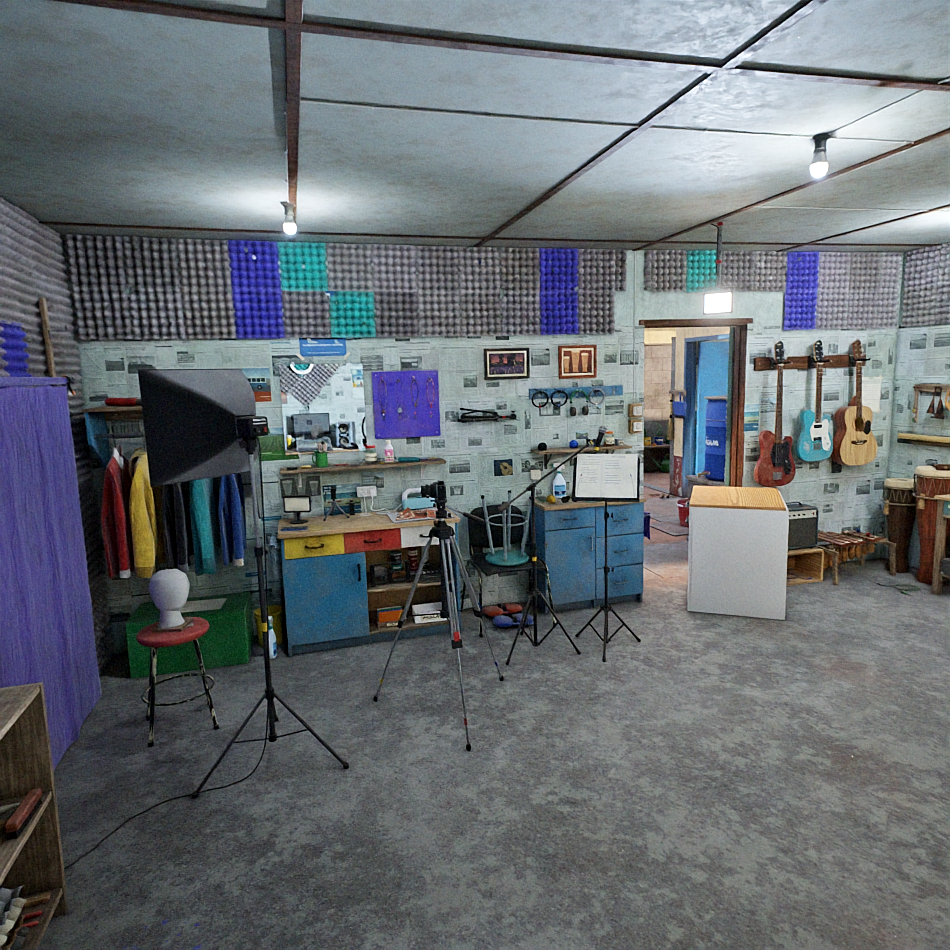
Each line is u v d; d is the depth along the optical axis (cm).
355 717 345.5
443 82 201.8
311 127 234.9
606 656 409.0
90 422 382.8
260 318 430.3
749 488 521.6
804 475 562.7
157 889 235.8
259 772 301.0
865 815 262.9
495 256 463.5
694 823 259.5
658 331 1498.9
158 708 363.1
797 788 279.5
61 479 334.4
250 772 301.3
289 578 414.8
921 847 246.0
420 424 467.0
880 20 176.8
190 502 384.9
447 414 472.7
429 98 213.0
